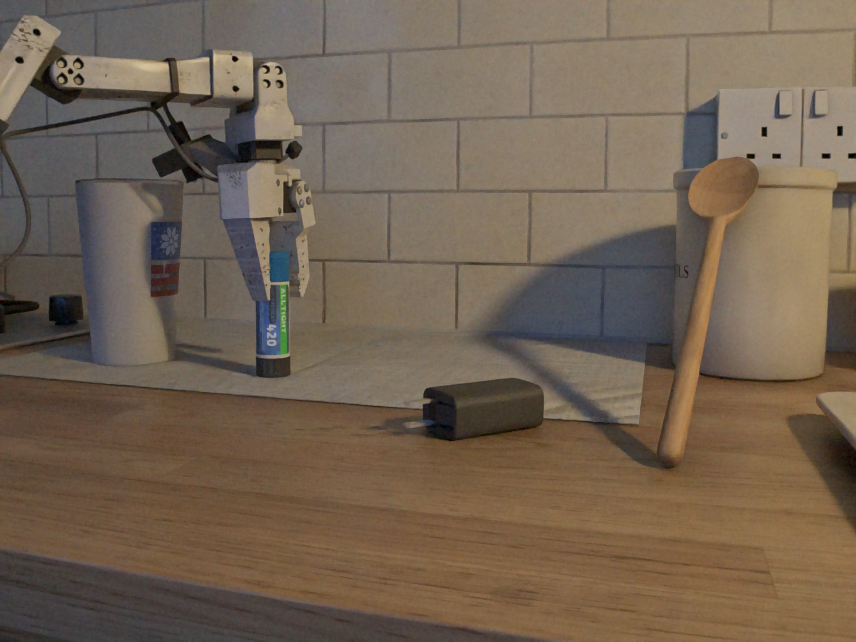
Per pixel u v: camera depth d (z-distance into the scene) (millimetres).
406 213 845
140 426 452
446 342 770
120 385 565
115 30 932
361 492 346
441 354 700
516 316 820
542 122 796
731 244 588
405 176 842
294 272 613
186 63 522
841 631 223
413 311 851
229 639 255
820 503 329
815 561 271
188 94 528
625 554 280
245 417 477
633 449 412
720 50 741
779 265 578
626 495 342
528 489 351
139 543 287
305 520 312
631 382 579
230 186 552
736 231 586
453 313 839
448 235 834
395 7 830
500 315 824
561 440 430
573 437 436
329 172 867
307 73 865
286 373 596
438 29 819
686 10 747
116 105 940
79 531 297
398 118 839
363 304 867
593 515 319
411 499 338
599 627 229
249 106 591
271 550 283
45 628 277
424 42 824
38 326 831
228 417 476
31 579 277
